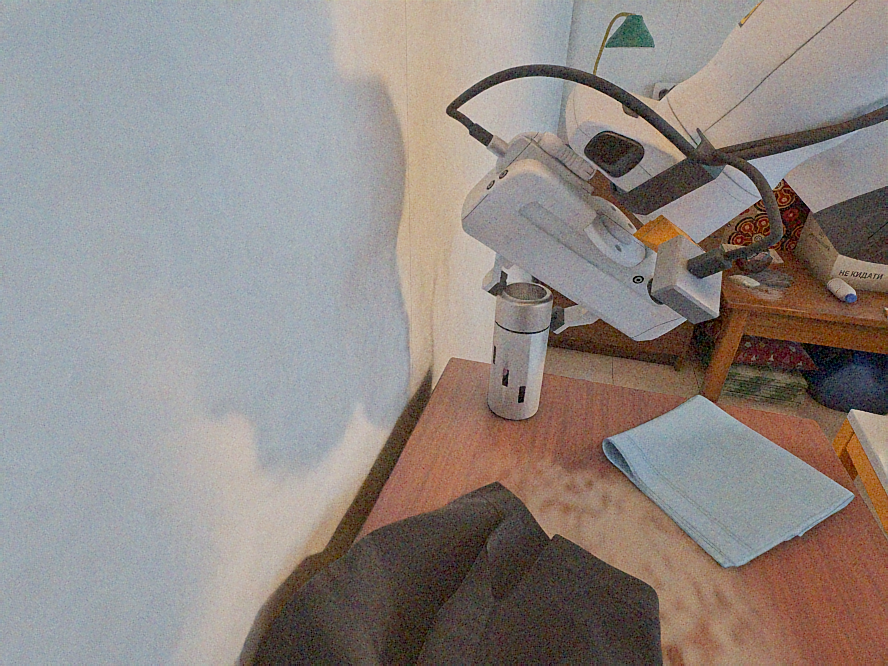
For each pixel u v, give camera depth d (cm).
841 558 33.3
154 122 15.9
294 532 29.7
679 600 30.5
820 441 43.8
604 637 27.3
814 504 36.2
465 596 28.9
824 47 22.3
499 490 37.4
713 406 45.3
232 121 19.3
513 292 41.6
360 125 29.9
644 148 27.5
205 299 19.3
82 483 15.4
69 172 13.5
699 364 186.5
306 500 30.6
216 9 17.6
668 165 27.6
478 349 86.8
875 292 151.5
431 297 51.5
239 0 18.6
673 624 29.2
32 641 14.6
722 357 155.7
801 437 44.2
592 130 27.4
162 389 17.9
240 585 24.9
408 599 29.9
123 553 17.3
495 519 34.1
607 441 41.4
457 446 42.5
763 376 162.6
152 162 16.0
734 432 42.5
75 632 15.9
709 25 165.2
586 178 32.4
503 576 30.9
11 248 12.4
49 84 12.7
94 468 15.7
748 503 36.5
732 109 25.6
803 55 22.8
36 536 14.2
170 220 17.1
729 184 27.1
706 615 29.7
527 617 28.2
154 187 16.3
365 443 39.2
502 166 33.0
